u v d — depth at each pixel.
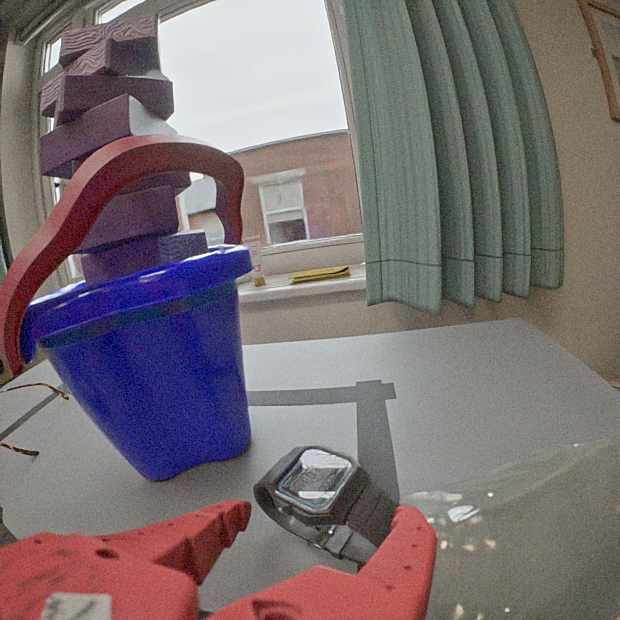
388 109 0.435
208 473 0.168
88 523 0.115
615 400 0.144
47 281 0.877
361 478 0.097
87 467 0.166
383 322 0.656
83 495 0.137
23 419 0.222
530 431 0.153
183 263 0.115
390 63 0.384
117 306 0.106
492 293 0.467
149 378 0.135
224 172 0.157
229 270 0.133
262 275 0.678
